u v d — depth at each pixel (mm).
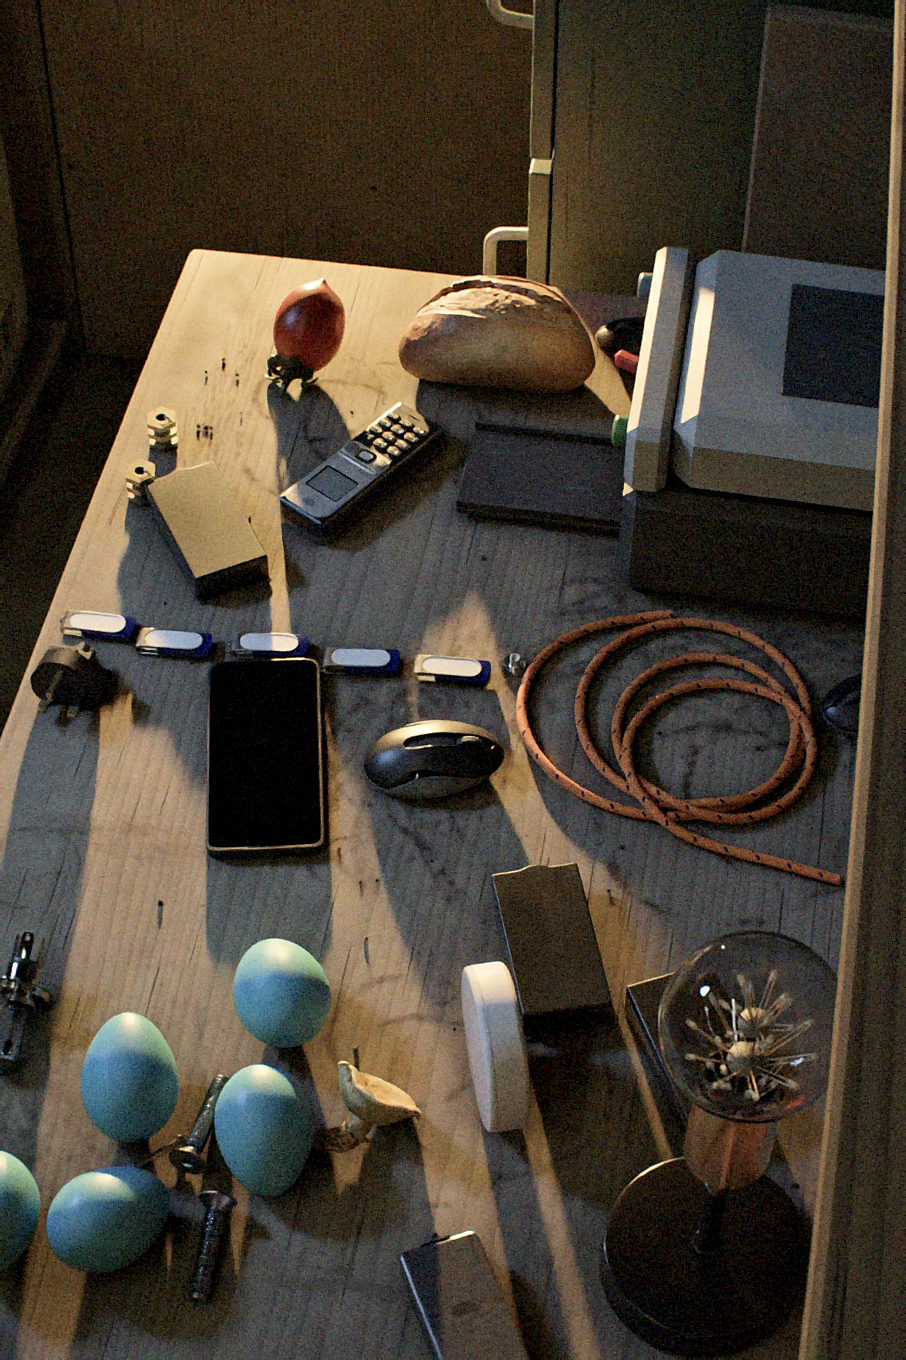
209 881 1487
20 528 2898
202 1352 1274
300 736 1550
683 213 1837
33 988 1393
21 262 2860
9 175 2882
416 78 2658
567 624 1627
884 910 740
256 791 1520
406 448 1706
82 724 1573
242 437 1754
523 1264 1309
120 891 1483
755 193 1736
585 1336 1278
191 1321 1286
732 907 1469
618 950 1449
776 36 1620
